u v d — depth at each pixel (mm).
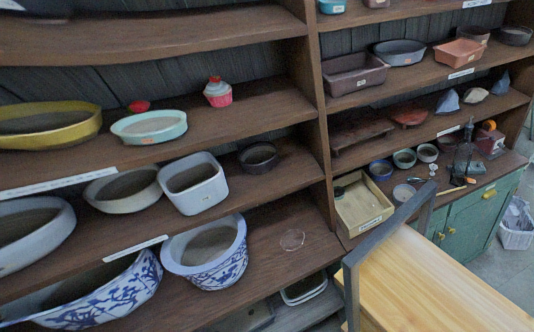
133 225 774
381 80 881
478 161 1401
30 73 691
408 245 987
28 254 682
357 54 929
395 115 1107
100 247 731
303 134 1027
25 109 676
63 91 721
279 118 747
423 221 977
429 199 903
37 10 555
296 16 686
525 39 1126
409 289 874
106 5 671
